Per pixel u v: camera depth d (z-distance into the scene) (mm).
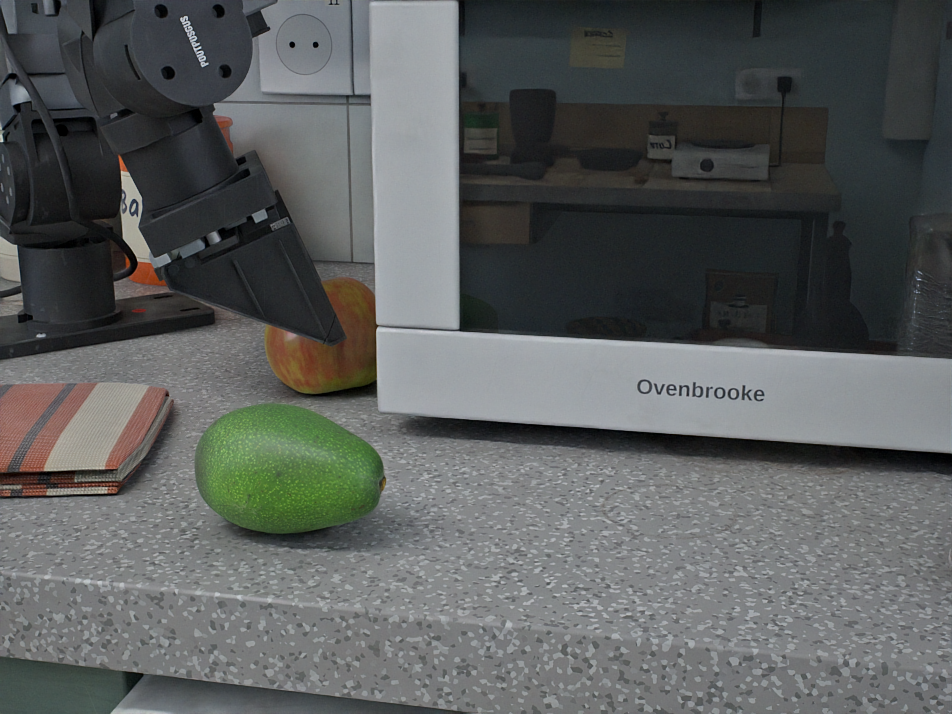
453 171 592
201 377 746
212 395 711
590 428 656
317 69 1026
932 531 528
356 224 1066
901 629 445
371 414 679
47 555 505
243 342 823
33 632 495
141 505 555
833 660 426
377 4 577
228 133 994
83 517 542
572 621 451
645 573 489
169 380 740
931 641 437
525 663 452
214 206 633
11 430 595
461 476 589
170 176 646
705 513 547
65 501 559
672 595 471
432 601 466
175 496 565
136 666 489
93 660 493
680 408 600
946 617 454
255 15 652
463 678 459
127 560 500
